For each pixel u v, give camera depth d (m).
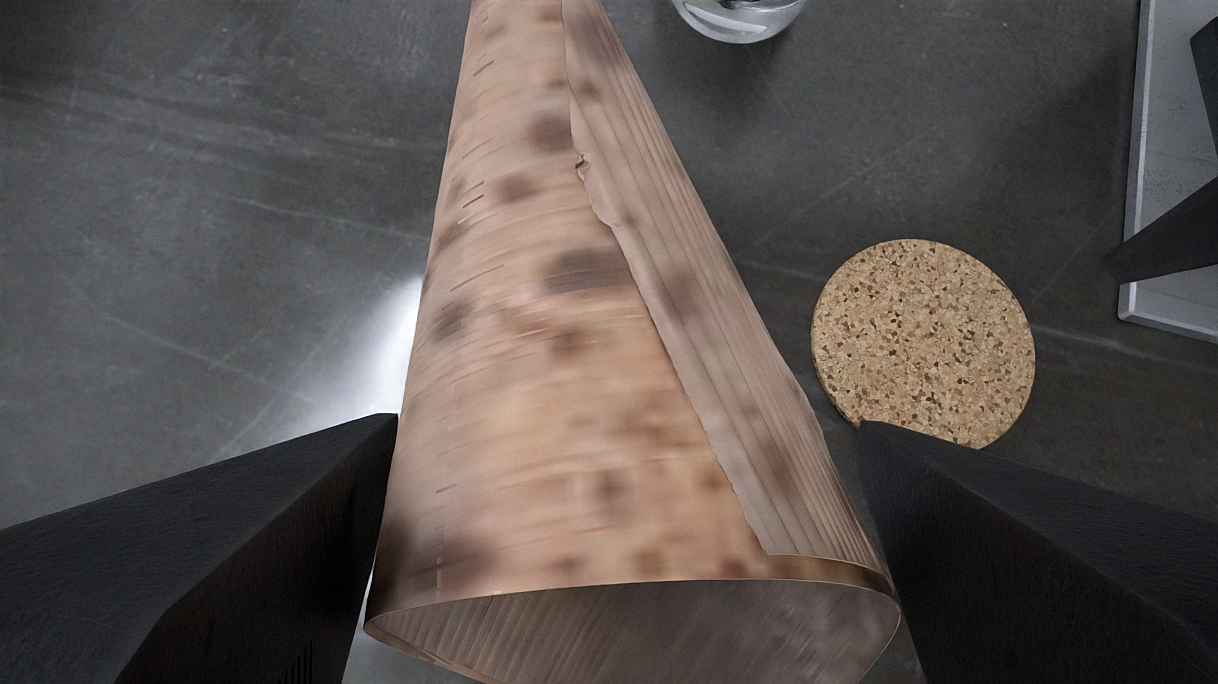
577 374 0.074
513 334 0.076
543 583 0.067
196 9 0.411
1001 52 0.432
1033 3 0.442
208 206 0.382
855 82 0.422
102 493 0.343
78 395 0.354
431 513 0.073
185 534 0.056
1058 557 0.057
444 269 0.083
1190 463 0.375
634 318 0.077
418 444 0.077
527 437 0.072
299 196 0.386
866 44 0.428
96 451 0.348
